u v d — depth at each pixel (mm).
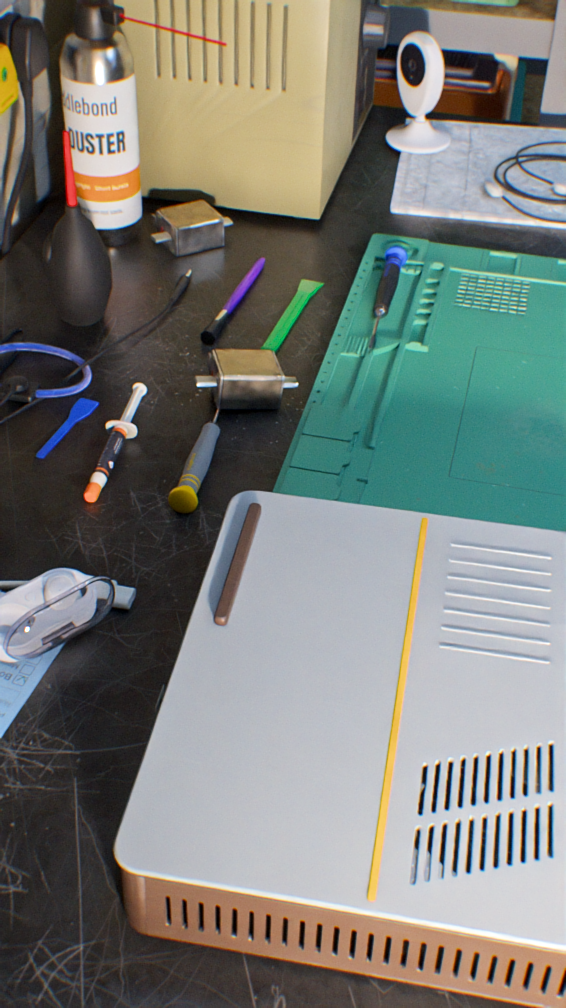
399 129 1387
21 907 643
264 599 742
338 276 1160
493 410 992
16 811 689
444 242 1215
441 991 612
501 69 1645
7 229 1167
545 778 644
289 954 615
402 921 581
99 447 948
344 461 922
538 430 972
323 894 588
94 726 736
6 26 1037
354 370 1030
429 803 630
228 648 710
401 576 760
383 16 1292
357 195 1291
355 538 786
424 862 603
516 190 1291
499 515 891
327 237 1219
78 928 634
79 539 865
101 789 701
